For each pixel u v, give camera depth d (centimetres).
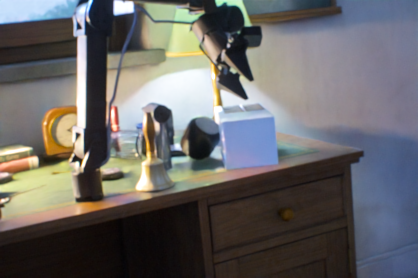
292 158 148.9
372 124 240.0
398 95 243.9
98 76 127.6
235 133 143.3
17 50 198.9
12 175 160.5
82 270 189.6
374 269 247.6
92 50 126.4
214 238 137.7
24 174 160.3
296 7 217.5
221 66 137.9
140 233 176.9
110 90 193.4
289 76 221.1
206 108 208.5
